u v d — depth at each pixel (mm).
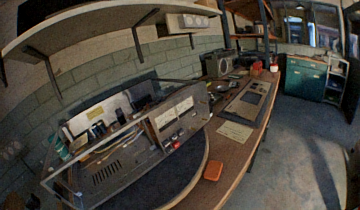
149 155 275
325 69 1052
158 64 717
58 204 161
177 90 804
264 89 550
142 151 290
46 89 304
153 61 684
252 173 928
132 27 514
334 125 840
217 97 598
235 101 488
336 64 961
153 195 192
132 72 611
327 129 878
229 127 384
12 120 152
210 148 328
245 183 864
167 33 696
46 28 119
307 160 749
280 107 1674
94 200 162
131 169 241
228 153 297
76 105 432
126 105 454
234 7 1012
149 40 628
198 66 972
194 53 909
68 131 298
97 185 199
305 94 1569
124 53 551
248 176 916
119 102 430
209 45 1016
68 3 176
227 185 218
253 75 778
